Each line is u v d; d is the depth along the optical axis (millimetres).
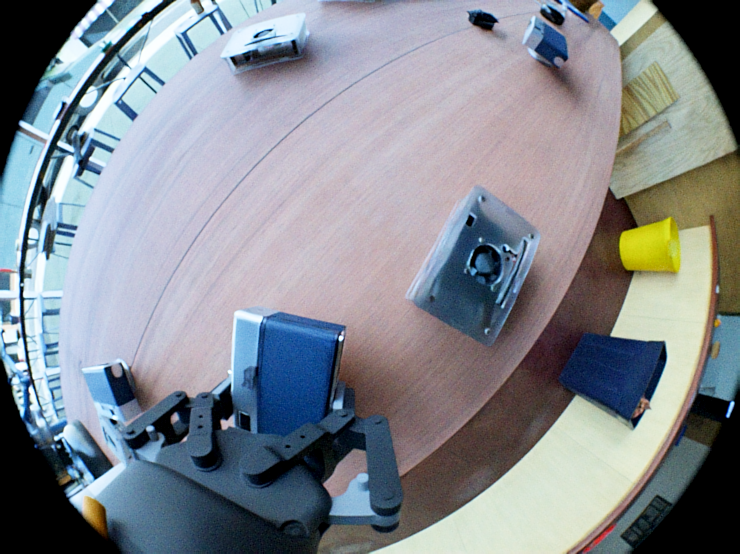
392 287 178
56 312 580
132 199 171
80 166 449
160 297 168
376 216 180
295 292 175
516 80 195
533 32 147
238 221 175
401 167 182
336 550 1099
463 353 177
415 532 1149
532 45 169
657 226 877
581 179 192
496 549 576
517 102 193
